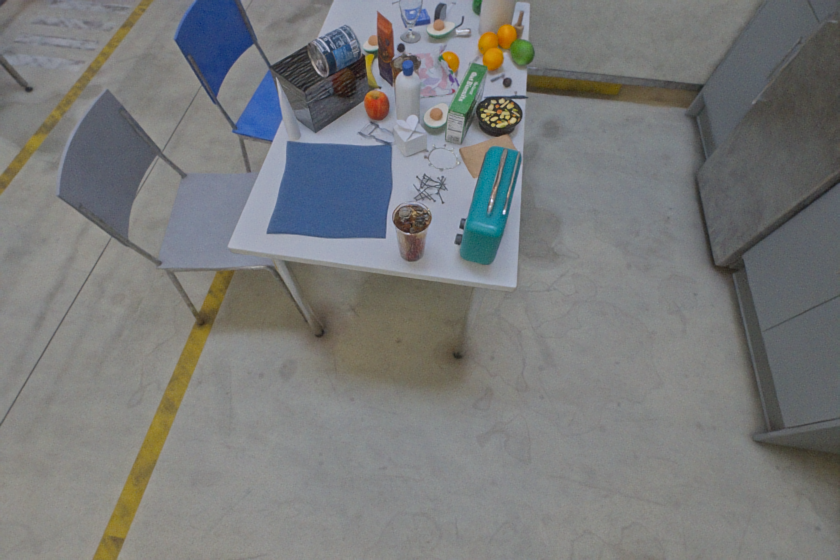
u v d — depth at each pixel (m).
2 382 1.615
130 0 2.824
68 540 1.372
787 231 1.496
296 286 1.313
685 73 2.149
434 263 1.006
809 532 1.384
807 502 1.425
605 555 1.353
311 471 1.469
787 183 1.477
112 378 1.622
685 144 2.205
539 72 2.263
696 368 1.642
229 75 2.463
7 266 1.856
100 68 2.492
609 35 2.044
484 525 1.393
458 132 1.151
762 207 1.580
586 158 2.158
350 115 1.244
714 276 1.834
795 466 1.477
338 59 1.071
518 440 1.517
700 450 1.502
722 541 1.372
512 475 1.463
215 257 1.374
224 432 1.530
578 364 1.649
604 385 1.611
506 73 1.334
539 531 1.385
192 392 1.597
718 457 1.491
